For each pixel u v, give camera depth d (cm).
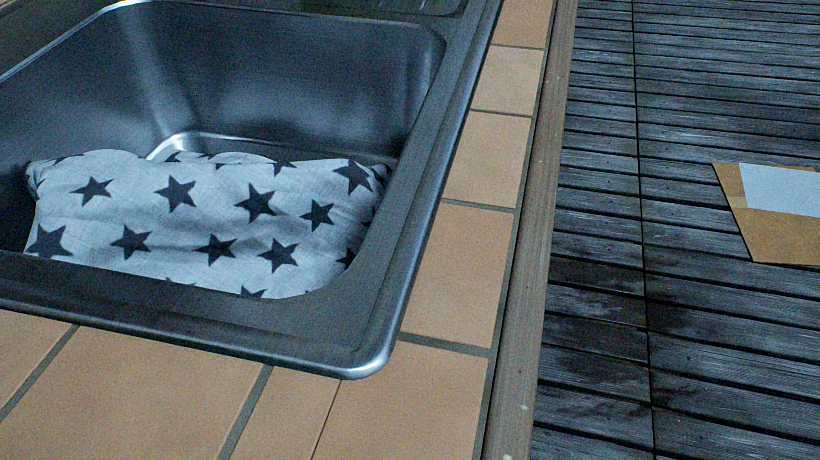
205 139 72.0
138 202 48.3
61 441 27.4
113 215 47.6
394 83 62.1
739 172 181.0
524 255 35.2
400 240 36.0
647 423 123.2
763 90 215.9
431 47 57.6
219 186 51.3
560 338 138.7
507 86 49.4
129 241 49.8
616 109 208.5
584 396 127.8
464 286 33.6
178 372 29.9
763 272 152.5
